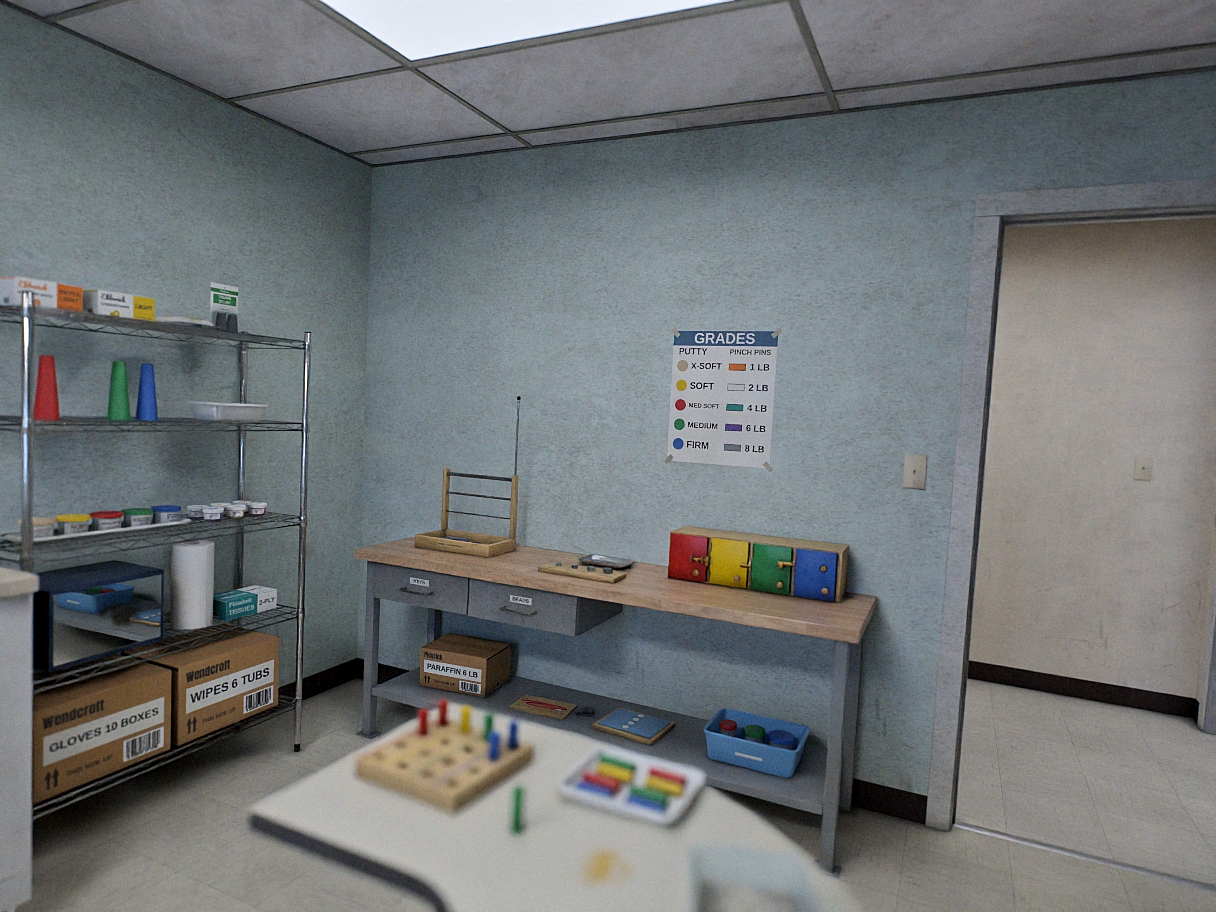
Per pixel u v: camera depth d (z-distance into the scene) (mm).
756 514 2793
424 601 2869
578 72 2413
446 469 3203
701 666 2906
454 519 3377
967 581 2487
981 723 3489
